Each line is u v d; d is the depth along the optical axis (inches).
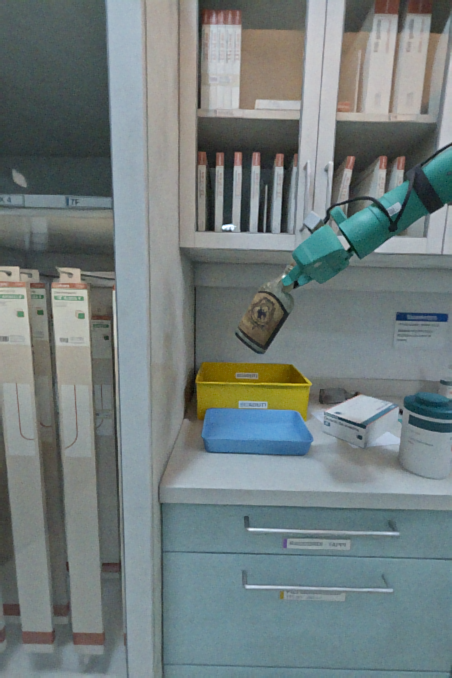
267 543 25.70
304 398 36.00
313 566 26.03
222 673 27.80
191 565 26.05
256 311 23.93
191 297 41.49
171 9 24.24
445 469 25.69
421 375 47.73
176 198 28.46
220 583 26.32
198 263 43.09
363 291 45.71
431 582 26.24
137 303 19.40
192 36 27.38
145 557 22.30
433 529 25.44
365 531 23.97
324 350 47.14
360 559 25.91
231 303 46.04
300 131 28.72
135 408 20.50
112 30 17.03
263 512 25.24
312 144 28.75
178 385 32.49
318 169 29.09
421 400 26.30
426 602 26.56
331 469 26.85
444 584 26.27
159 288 22.57
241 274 43.32
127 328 19.65
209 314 46.31
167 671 27.78
